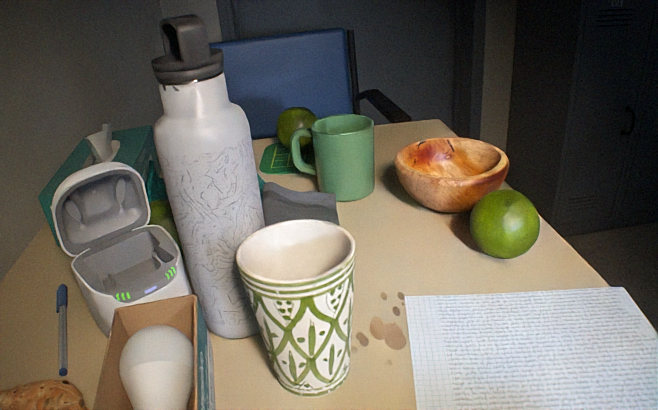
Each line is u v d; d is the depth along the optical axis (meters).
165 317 0.377
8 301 0.482
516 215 0.436
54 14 0.770
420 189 0.534
